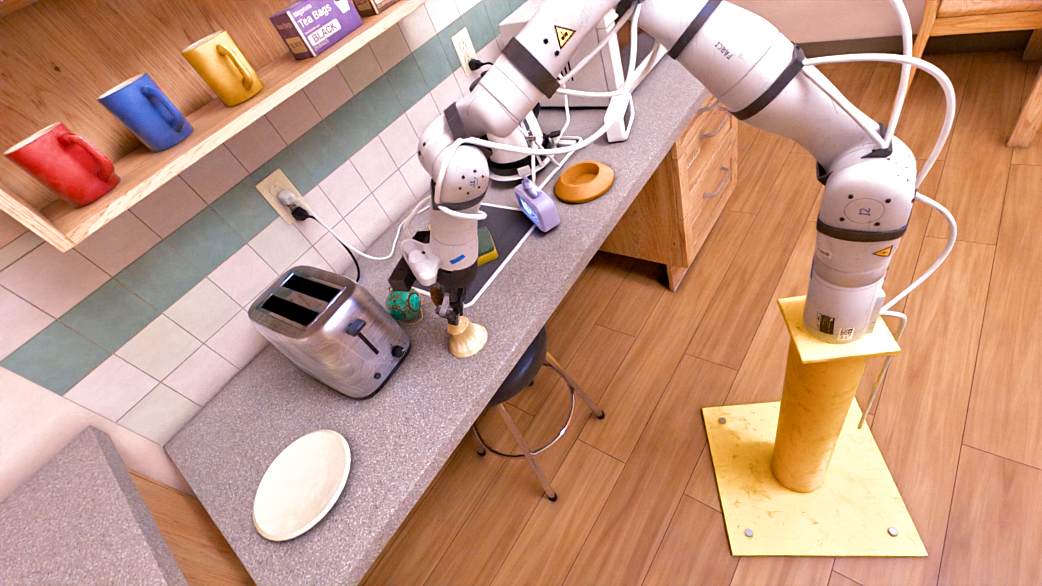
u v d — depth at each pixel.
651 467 1.369
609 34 0.555
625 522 1.293
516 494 1.450
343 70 1.096
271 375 1.034
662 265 1.768
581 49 1.237
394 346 0.889
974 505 1.072
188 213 0.928
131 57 0.793
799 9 2.388
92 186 0.662
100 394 0.891
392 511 0.713
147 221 0.881
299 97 1.036
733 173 1.768
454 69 1.344
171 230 0.914
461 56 1.348
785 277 1.655
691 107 1.206
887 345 0.727
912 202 0.541
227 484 0.861
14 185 0.726
